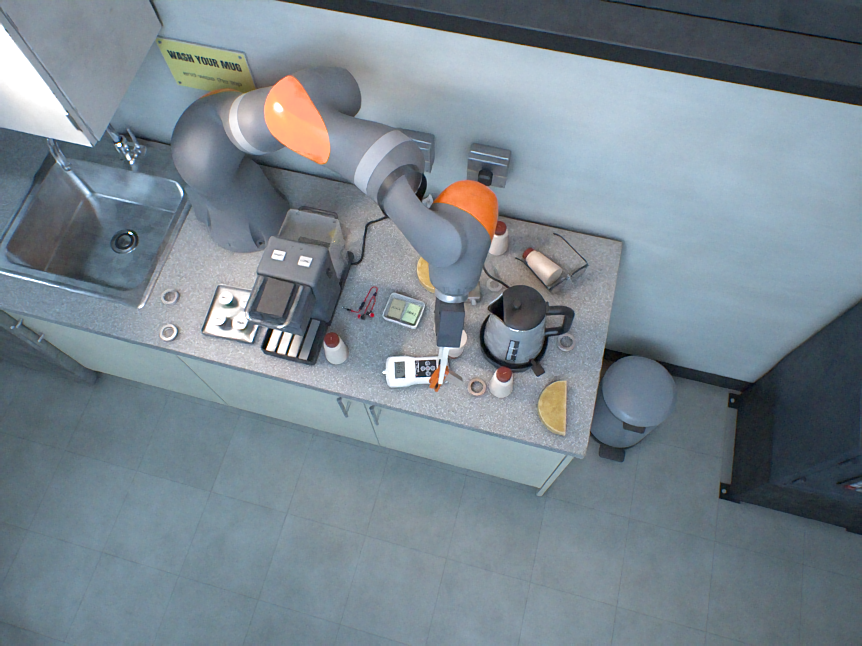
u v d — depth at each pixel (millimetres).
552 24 1370
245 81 1760
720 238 1838
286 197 2035
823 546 2464
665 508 2532
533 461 2089
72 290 1936
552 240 1959
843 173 1504
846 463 1829
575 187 1805
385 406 1797
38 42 1274
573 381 1791
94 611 2449
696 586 2424
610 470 2593
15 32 1220
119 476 2638
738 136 1488
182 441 2685
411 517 2546
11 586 2491
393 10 1420
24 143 2151
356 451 2650
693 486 2560
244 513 2569
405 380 1774
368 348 1845
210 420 2715
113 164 2106
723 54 1327
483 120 1662
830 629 2358
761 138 1475
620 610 2401
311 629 2405
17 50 1244
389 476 2608
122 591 2473
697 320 2281
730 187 1643
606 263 1925
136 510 2585
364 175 1298
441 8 1396
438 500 2567
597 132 1594
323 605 2435
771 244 1802
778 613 2382
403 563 2483
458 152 1802
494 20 1379
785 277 1921
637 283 2167
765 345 2313
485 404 1774
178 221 2017
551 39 1379
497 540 2505
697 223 1805
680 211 1778
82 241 2200
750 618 2379
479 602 2424
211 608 2442
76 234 2211
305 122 1292
